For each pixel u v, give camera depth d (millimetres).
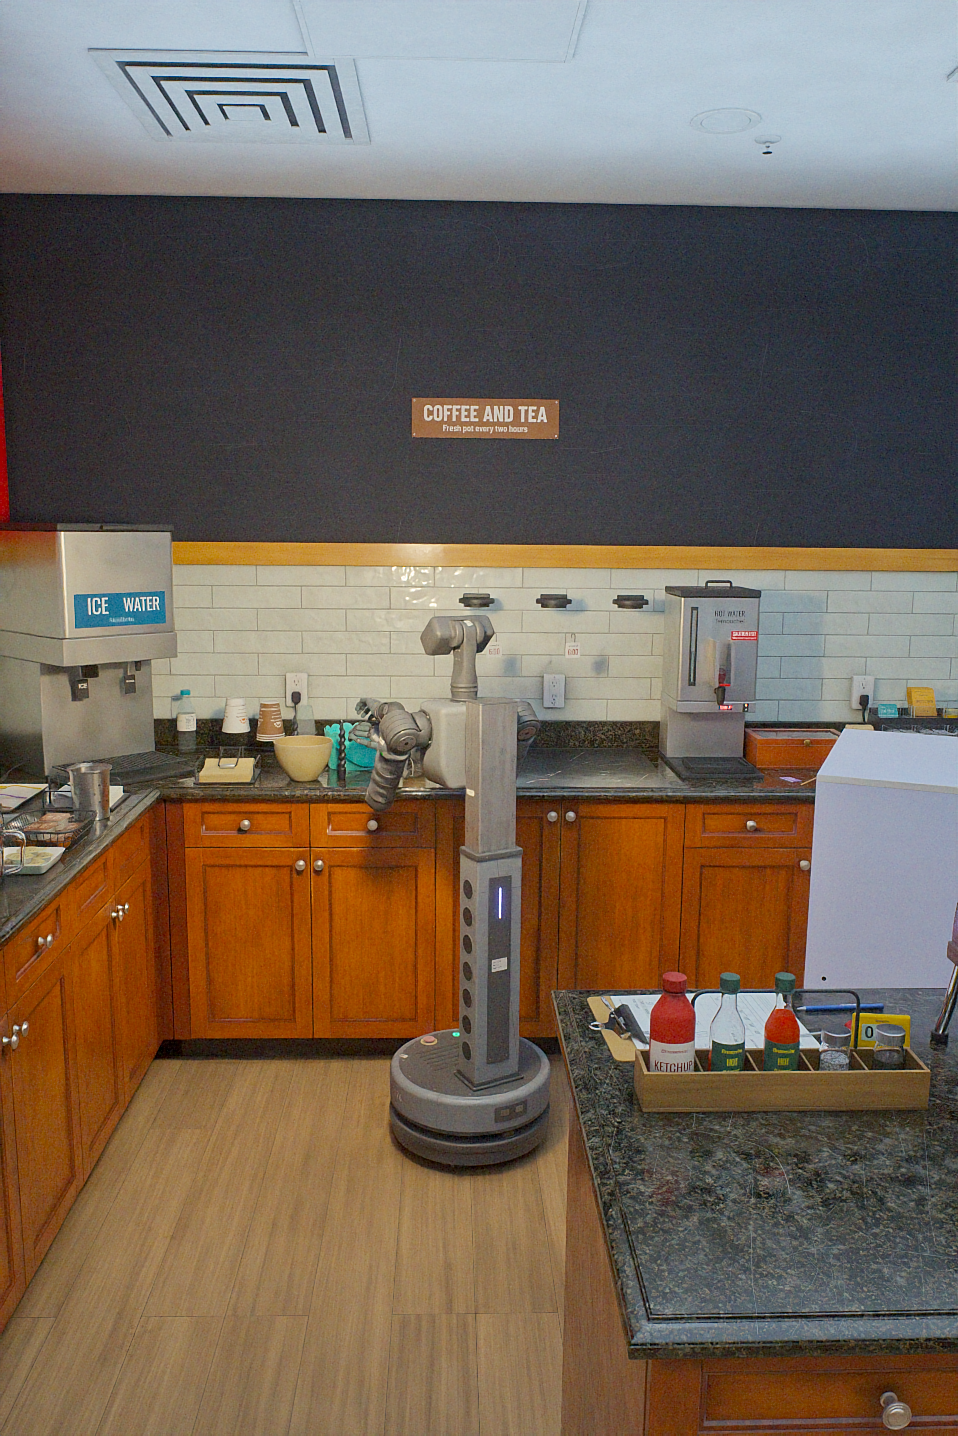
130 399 3755
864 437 3850
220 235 3679
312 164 3329
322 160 3292
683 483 3857
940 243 3753
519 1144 2952
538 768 3642
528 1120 2968
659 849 3432
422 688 3938
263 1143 3081
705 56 2539
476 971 2896
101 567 3299
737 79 2666
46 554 3247
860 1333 1095
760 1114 1493
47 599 3274
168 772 3468
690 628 3567
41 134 3086
